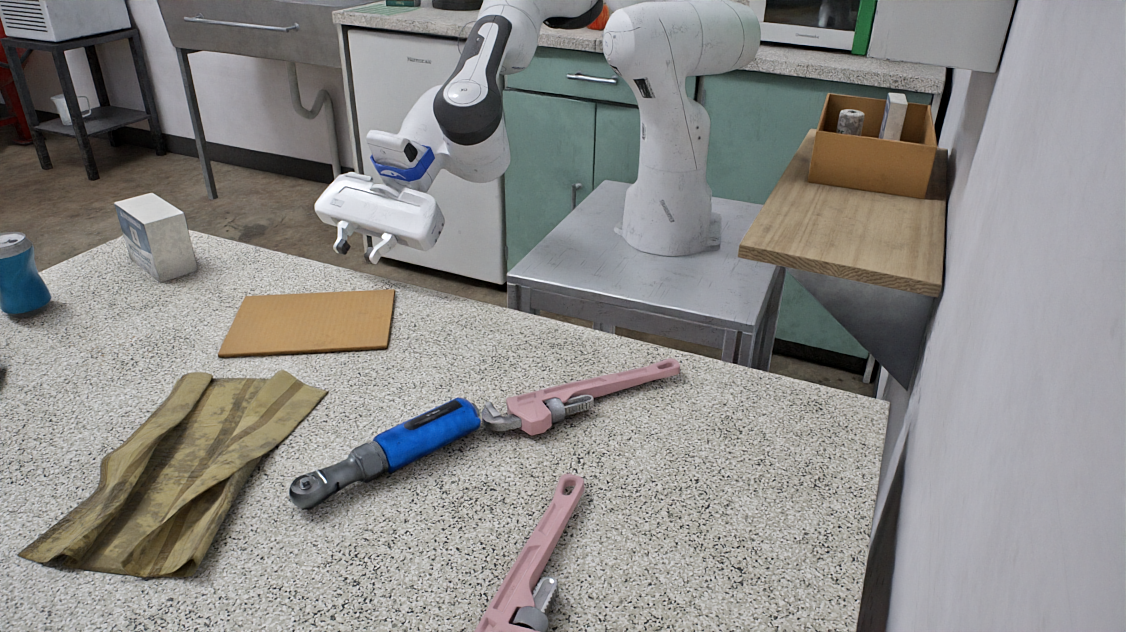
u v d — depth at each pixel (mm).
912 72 1884
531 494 805
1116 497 241
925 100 1879
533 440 881
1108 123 355
